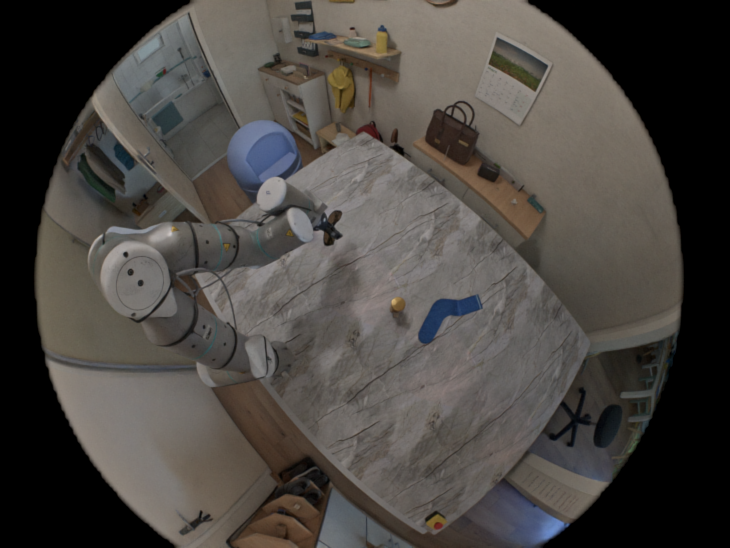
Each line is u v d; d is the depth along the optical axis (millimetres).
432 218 1072
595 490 239
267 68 1707
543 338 871
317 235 1058
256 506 937
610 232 731
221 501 762
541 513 1009
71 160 669
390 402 827
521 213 1043
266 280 996
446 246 1025
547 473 636
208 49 1187
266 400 1568
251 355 476
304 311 949
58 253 570
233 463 1122
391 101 1391
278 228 517
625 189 529
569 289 1202
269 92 2003
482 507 1188
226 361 407
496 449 731
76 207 895
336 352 895
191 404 1234
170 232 302
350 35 1004
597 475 975
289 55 1671
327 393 844
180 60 2013
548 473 631
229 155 1071
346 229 1063
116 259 171
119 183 1291
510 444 731
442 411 806
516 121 834
